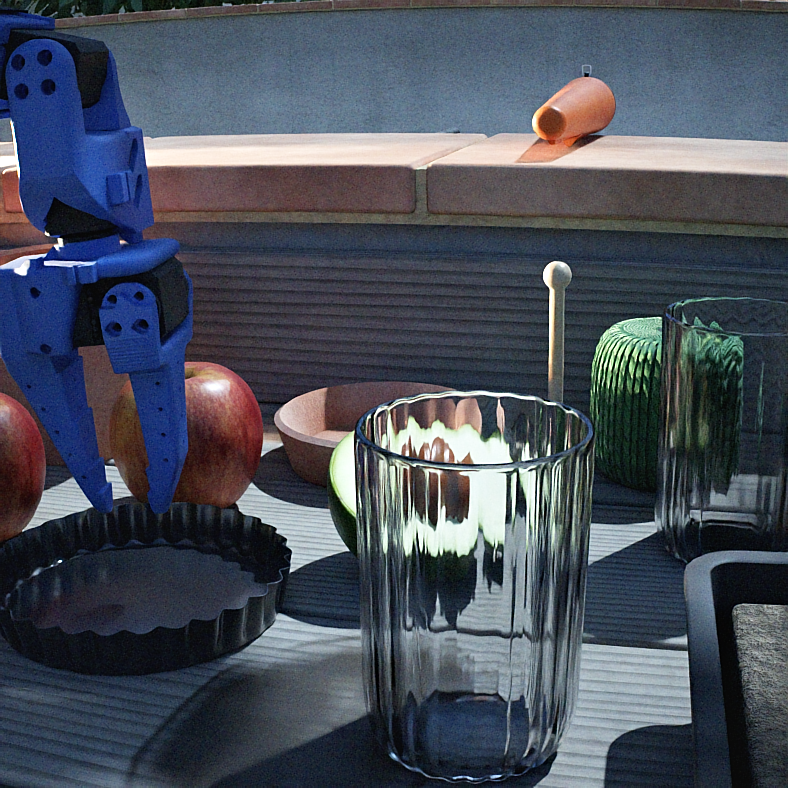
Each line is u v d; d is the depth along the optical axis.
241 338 0.676
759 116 3.646
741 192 0.592
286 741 0.346
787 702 0.285
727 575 0.348
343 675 0.384
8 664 0.391
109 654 0.379
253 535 0.473
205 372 0.512
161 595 0.441
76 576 0.457
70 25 4.148
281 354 0.672
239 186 0.662
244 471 0.509
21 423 0.477
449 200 0.634
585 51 3.734
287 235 0.685
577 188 0.614
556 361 0.509
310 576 0.461
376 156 0.680
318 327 0.662
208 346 0.683
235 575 0.458
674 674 0.379
